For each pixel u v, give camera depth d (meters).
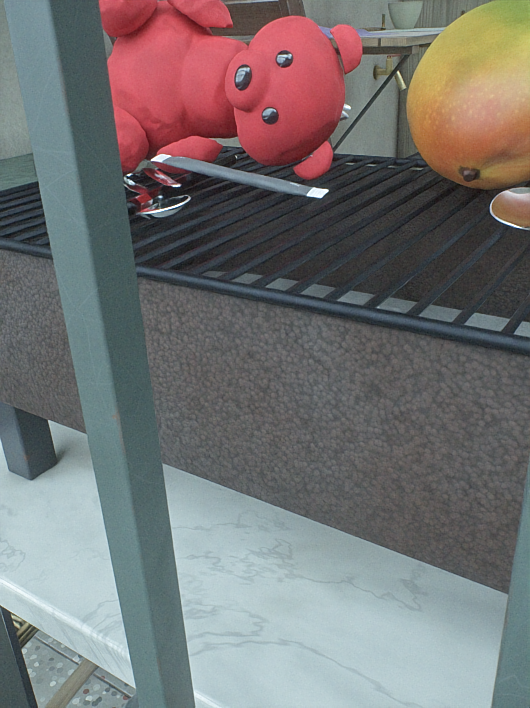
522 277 0.450
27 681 0.521
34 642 0.970
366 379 0.248
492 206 0.324
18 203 0.406
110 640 0.329
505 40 0.335
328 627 0.330
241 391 0.286
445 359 0.227
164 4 0.420
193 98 0.408
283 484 0.295
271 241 0.550
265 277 0.267
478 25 0.357
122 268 0.158
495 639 0.319
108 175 0.149
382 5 2.318
